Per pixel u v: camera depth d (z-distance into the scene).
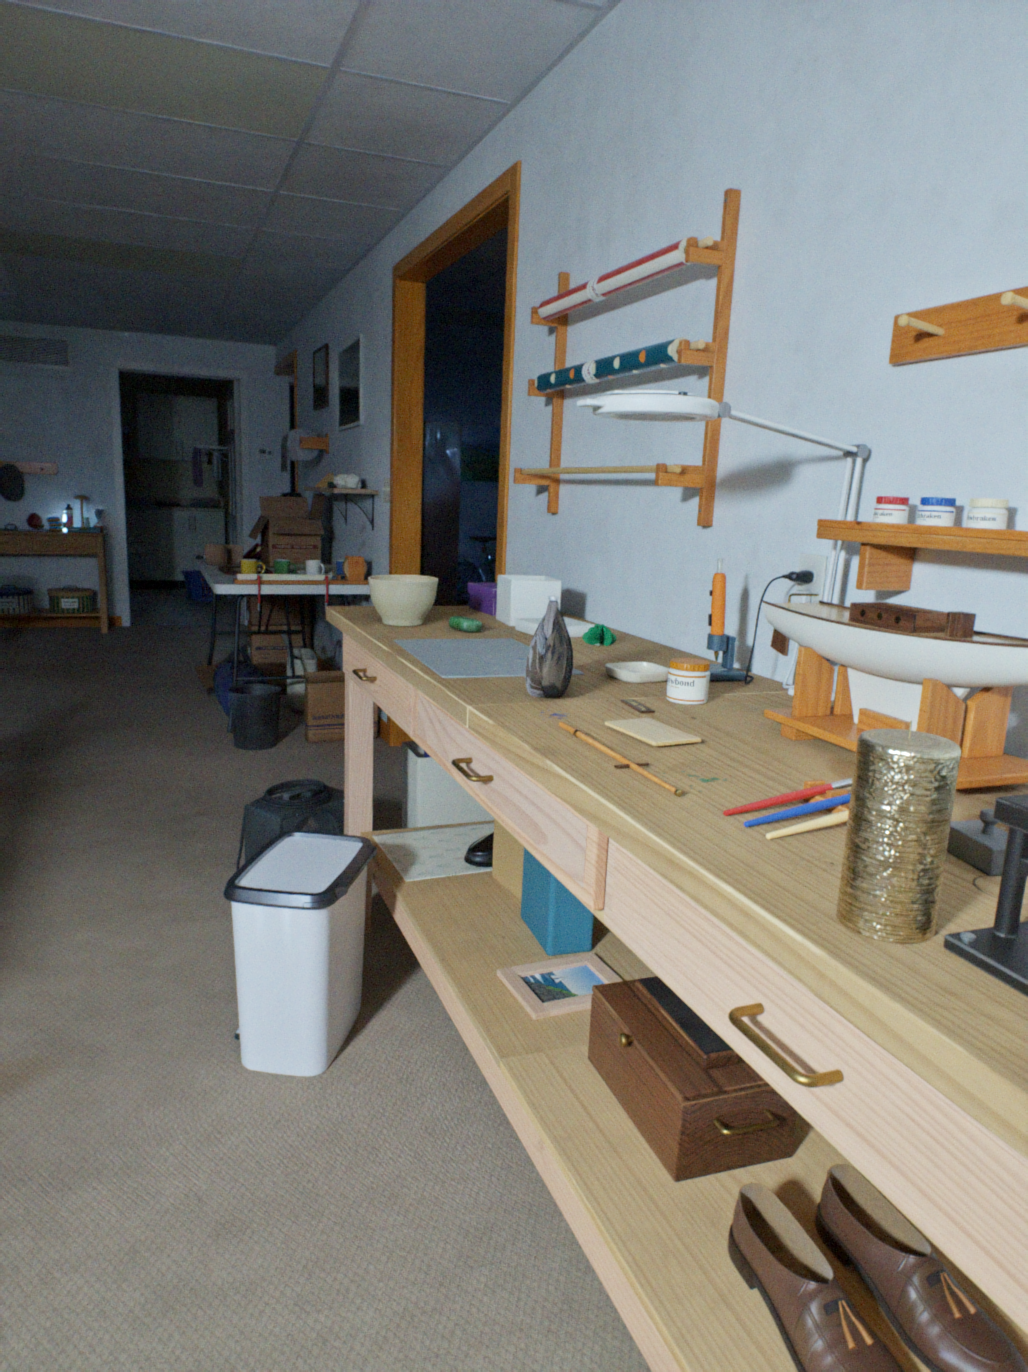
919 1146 0.623
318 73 2.624
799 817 0.956
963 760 1.084
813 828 0.903
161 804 3.589
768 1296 1.086
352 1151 1.759
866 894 0.691
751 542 1.783
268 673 5.820
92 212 4.103
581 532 2.475
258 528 5.451
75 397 7.381
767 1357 1.033
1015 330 1.212
